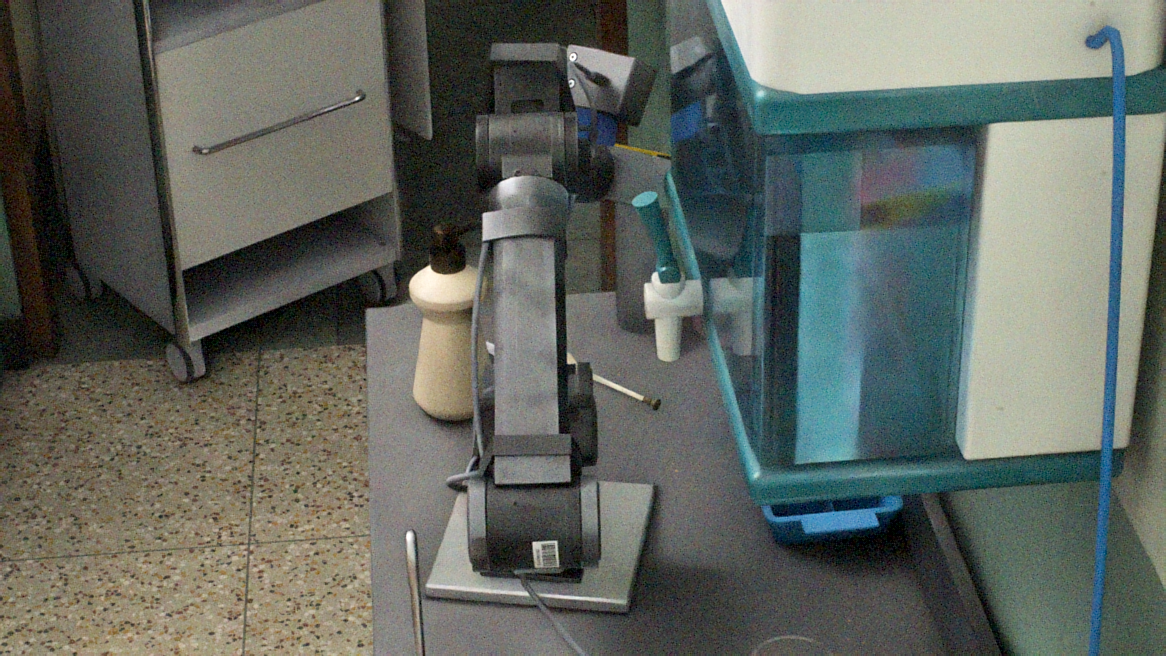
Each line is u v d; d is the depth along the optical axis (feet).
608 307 6.903
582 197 5.460
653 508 5.977
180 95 10.940
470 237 13.118
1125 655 4.237
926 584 5.599
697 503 5.992
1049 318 3.820
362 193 11.944
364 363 11.923
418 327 6.823
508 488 4.651
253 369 11.894
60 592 10.235
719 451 6.205
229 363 11.952
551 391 4.746
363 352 12.021
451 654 5.463
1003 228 3.721
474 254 12.938
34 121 13.564
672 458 6.180
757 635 5.502
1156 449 3.977
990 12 3.518
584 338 6.746
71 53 11.453
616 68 5.432
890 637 5.482
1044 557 4.771
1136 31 3.560
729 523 5.910
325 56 11.427
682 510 5.966
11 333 11.808
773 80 3.559
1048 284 3.785
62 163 12.048
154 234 11.397
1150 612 4.069
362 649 9.839
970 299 3.826
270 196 11.548
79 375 11.879
